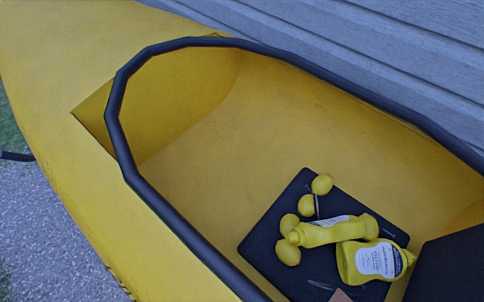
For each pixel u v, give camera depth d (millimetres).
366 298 519
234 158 768
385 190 691
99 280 1618
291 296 518
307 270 547
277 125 829
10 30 670
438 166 610
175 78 647
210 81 774
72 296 1560
